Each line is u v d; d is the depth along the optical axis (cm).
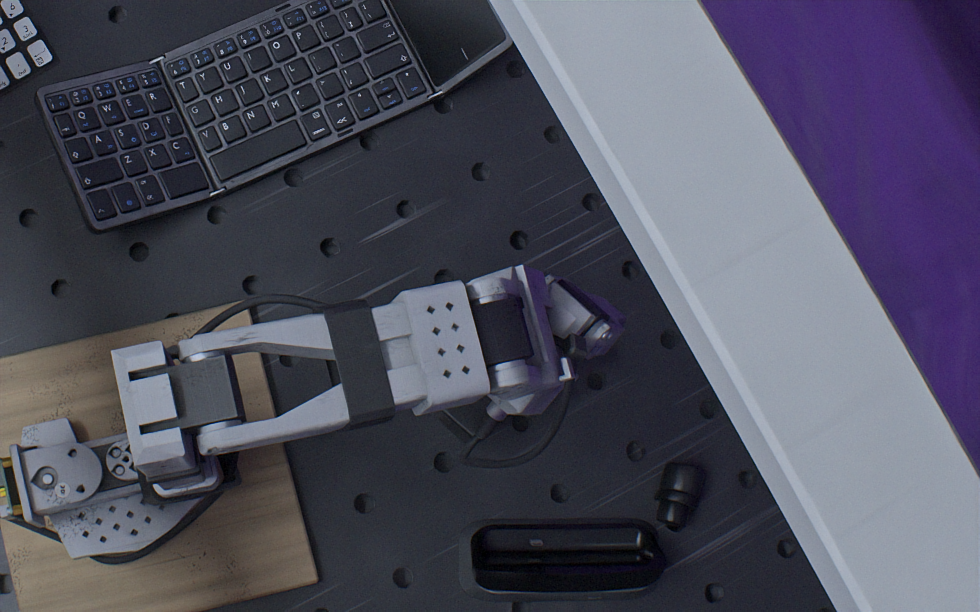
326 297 94.6
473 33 97.8
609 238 96.1
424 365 67.9
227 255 95.6
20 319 93.8
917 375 28.7
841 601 27.8
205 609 86.3
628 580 84.7
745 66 78.4
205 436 66.2
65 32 101.2
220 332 68.0
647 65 31.2
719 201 30.1
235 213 96.6
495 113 99.3
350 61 100.1
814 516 27.7
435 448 91.0
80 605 86.2
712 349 29.2
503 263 95.5
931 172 62.7
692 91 31.0
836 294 29.3
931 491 27.8
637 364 93.0
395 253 95.7
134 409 65.6
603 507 89.5
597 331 76.3
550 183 97.5
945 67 59.1
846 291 29.3
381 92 98.8
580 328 75.7
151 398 65.7
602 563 84.7
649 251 30.3
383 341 69.1
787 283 29.4
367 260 95.5
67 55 100.6
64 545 86.1
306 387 92.4
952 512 27.6
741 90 31.0
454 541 88.8
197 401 66.5
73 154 93.9
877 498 27.7
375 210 96.7
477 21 97.7
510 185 97.4
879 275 71.6
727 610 87.0
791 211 30.0
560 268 95.3
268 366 92.9
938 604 26.9
